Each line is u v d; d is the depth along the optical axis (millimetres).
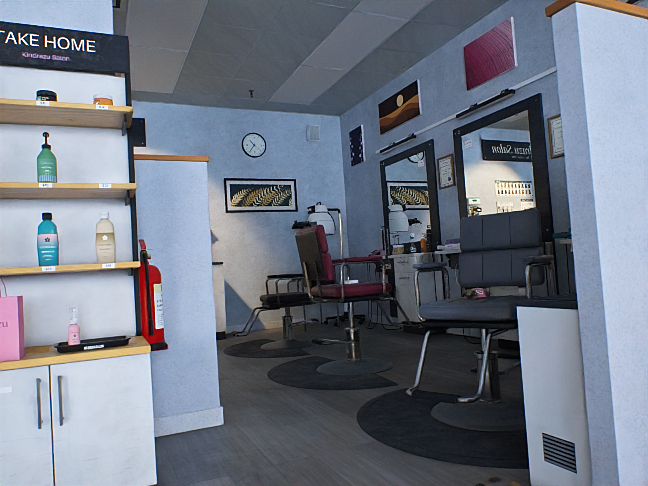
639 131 1461
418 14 4484
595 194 1361
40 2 1986
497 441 2050
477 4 4371
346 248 7280
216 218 6520
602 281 1348
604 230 1365
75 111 1807
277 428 2438
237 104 6579
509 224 2661
